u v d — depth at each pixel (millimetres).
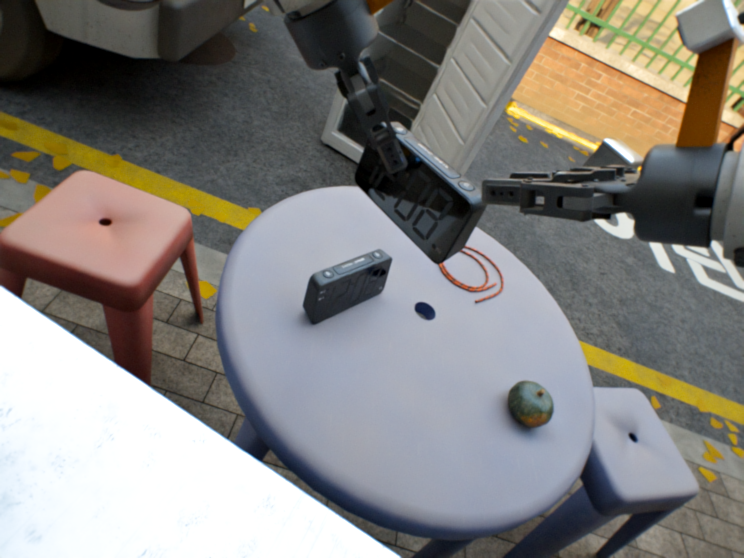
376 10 407
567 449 723
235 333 651
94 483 488
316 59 410
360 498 563
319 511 549
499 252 1032
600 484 1018
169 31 1558
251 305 692
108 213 996
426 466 617
